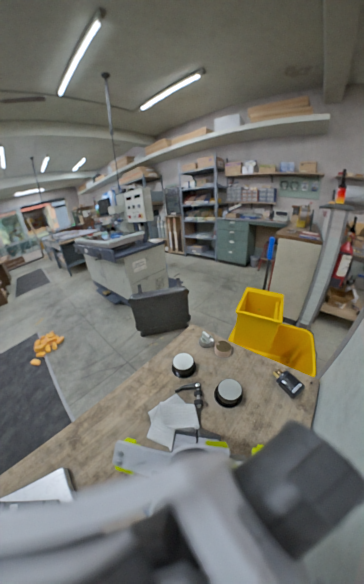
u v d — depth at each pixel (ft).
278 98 4.592
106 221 19.647
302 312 4.180
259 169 7.121
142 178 10.247
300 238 3.563
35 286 9.502
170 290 4.161
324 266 3.310
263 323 2.370
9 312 6.711
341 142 4.158
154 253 5.602
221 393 0.916
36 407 2.809
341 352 0.806
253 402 0.911
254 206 8.339
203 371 1.170
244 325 2.584
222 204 8.725
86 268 11.456
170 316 4.431
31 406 2.808
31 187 14.607
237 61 3.002
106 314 6.095
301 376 1.002
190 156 9.070
